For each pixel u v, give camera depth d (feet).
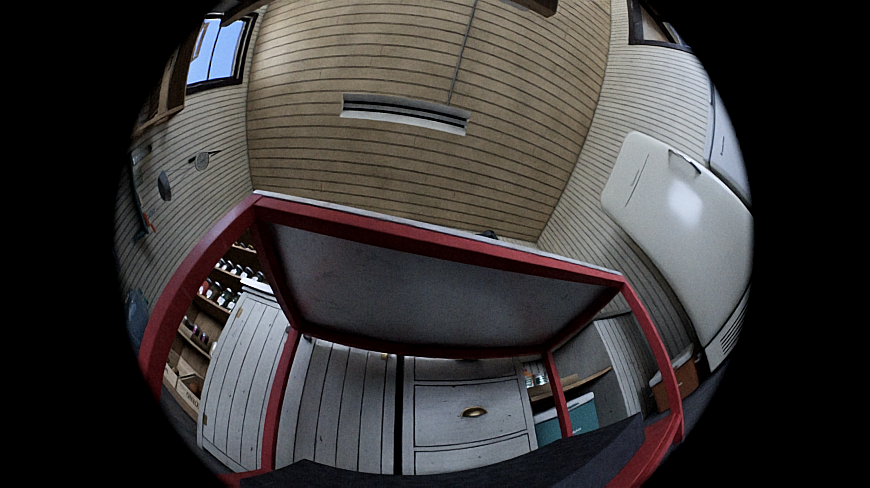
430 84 5.071
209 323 2.410
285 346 1.384
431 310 1.483
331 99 5.052
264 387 1.225
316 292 1.342
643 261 3.426
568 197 7.124
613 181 3.106
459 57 4.440
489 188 7.444
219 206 4.575
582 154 6.198
